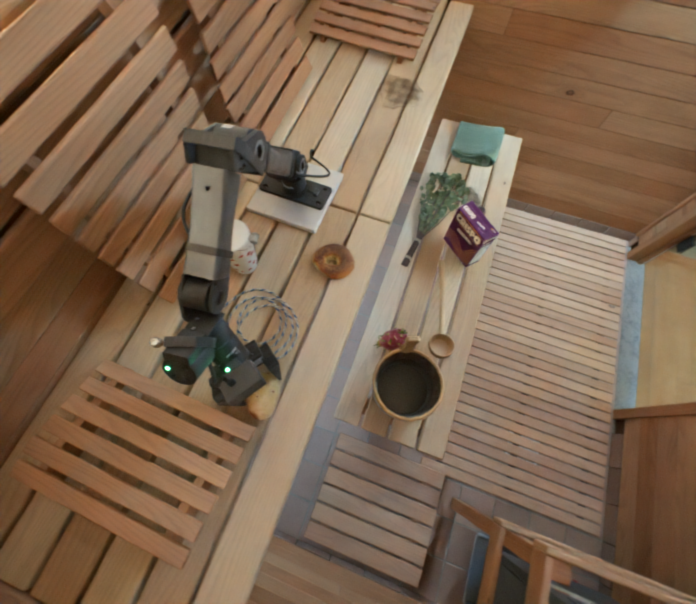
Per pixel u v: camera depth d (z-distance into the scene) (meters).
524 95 1.468
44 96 0.477
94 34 0.515
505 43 1.324
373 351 1.264
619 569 0.948
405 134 1.025
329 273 0.833
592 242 1.953
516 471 1.534
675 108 1.315
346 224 0.912
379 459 1.539
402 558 1.418
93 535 0.662
